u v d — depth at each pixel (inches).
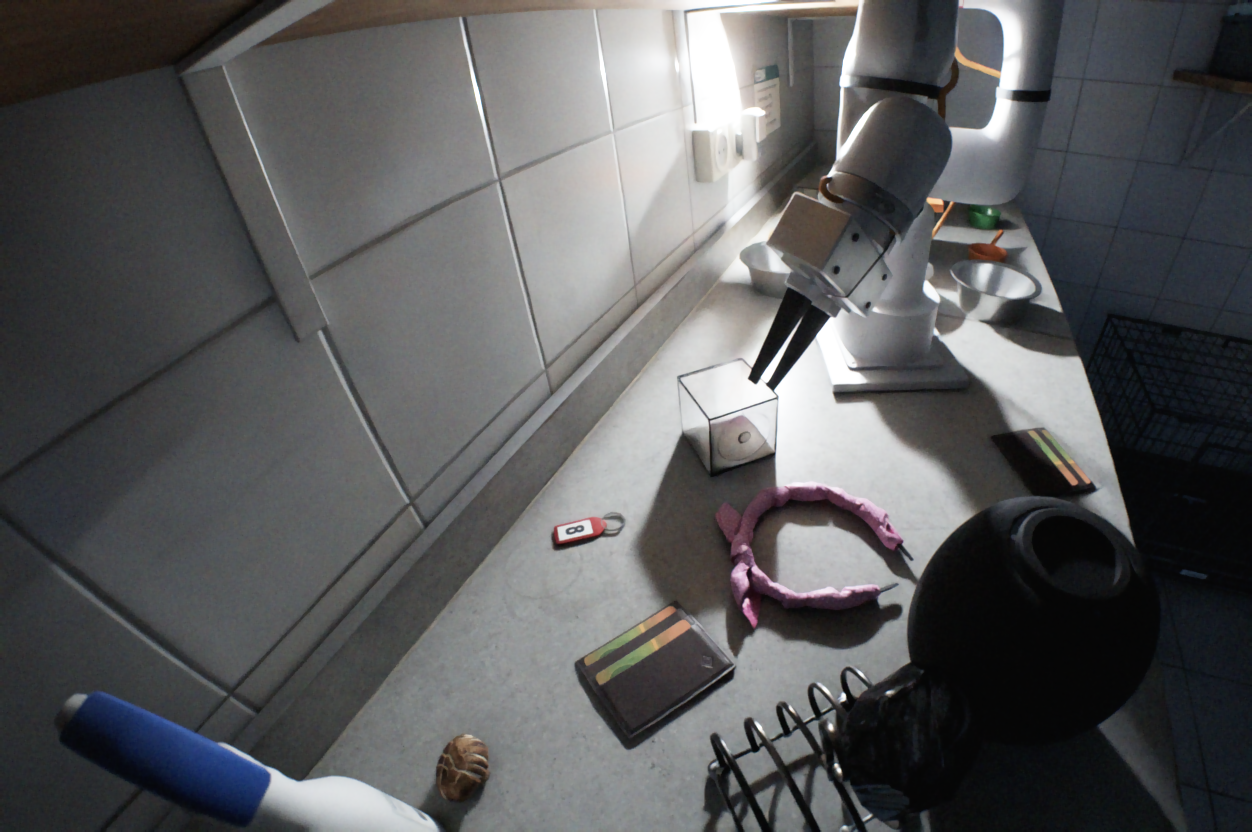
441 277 15.49
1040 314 27.29
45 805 7.16
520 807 11.84
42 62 4.50
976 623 9.50
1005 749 10.99
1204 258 43.34
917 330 22.65
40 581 7.16
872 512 17.46
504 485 19.20
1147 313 49.88
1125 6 35.33
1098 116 42.02
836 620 15.16
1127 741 10.25
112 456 8.18
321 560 13.31
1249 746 30.44
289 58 9.51
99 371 7.75
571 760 12.81
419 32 12.23
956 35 12.35
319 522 13.11
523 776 12.53
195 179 8.58
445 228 15.14
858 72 14.60
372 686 14.62
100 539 8.11
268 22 6.12
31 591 7.03
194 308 9.21
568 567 18.30
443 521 16.94
